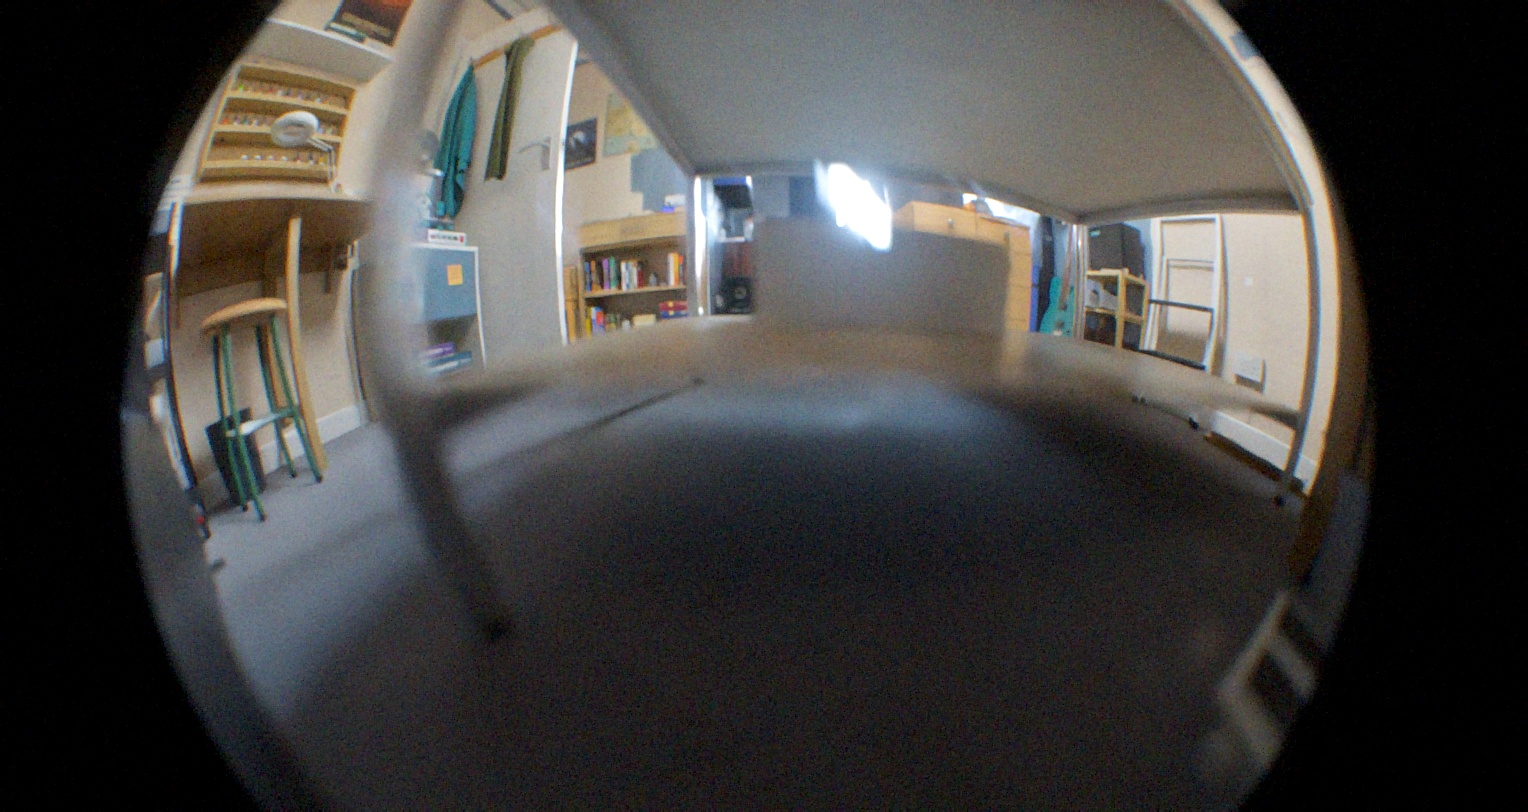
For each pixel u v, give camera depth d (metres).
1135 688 0.118
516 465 0.597
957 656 0.225
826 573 0.347
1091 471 0.489
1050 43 0.192
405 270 0.155
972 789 0.113
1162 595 0.187
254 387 0.352
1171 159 0.254
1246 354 0.372
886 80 0.454
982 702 0.176
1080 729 0.117
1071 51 0.182
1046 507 0.410
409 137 0.120
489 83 0.873
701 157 0.899
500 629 0.241
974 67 0.337
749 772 0.155
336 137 0.381
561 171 1.071
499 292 1.212
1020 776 0.107
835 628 0.276
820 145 0.811
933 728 0.168
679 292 2.277
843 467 0.587
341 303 0.713
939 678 0.209
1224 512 0.238
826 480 0.546
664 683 0.224
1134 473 0.451
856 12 0.276
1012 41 0.231
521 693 0.190
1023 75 0.302
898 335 0.387
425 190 0.993
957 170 0.832
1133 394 0.160
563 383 0.187
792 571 0.353
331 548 0.269
